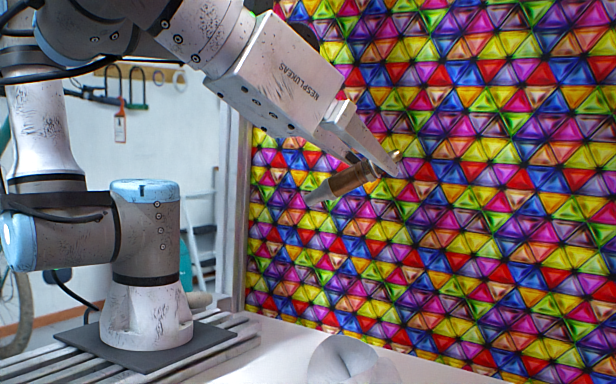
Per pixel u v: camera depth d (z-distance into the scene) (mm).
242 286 1044
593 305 716
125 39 494
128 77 3622
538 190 723
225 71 453
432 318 849
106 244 686
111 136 3654
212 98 4274
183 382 768
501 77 717
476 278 796
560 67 677
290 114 462
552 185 712
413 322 869
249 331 868
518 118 717
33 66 634
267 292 1025
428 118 783
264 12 457
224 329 831
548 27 675
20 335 2702
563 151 696
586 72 663
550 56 681
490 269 781
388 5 779
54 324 3625
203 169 4383
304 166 918
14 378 670
